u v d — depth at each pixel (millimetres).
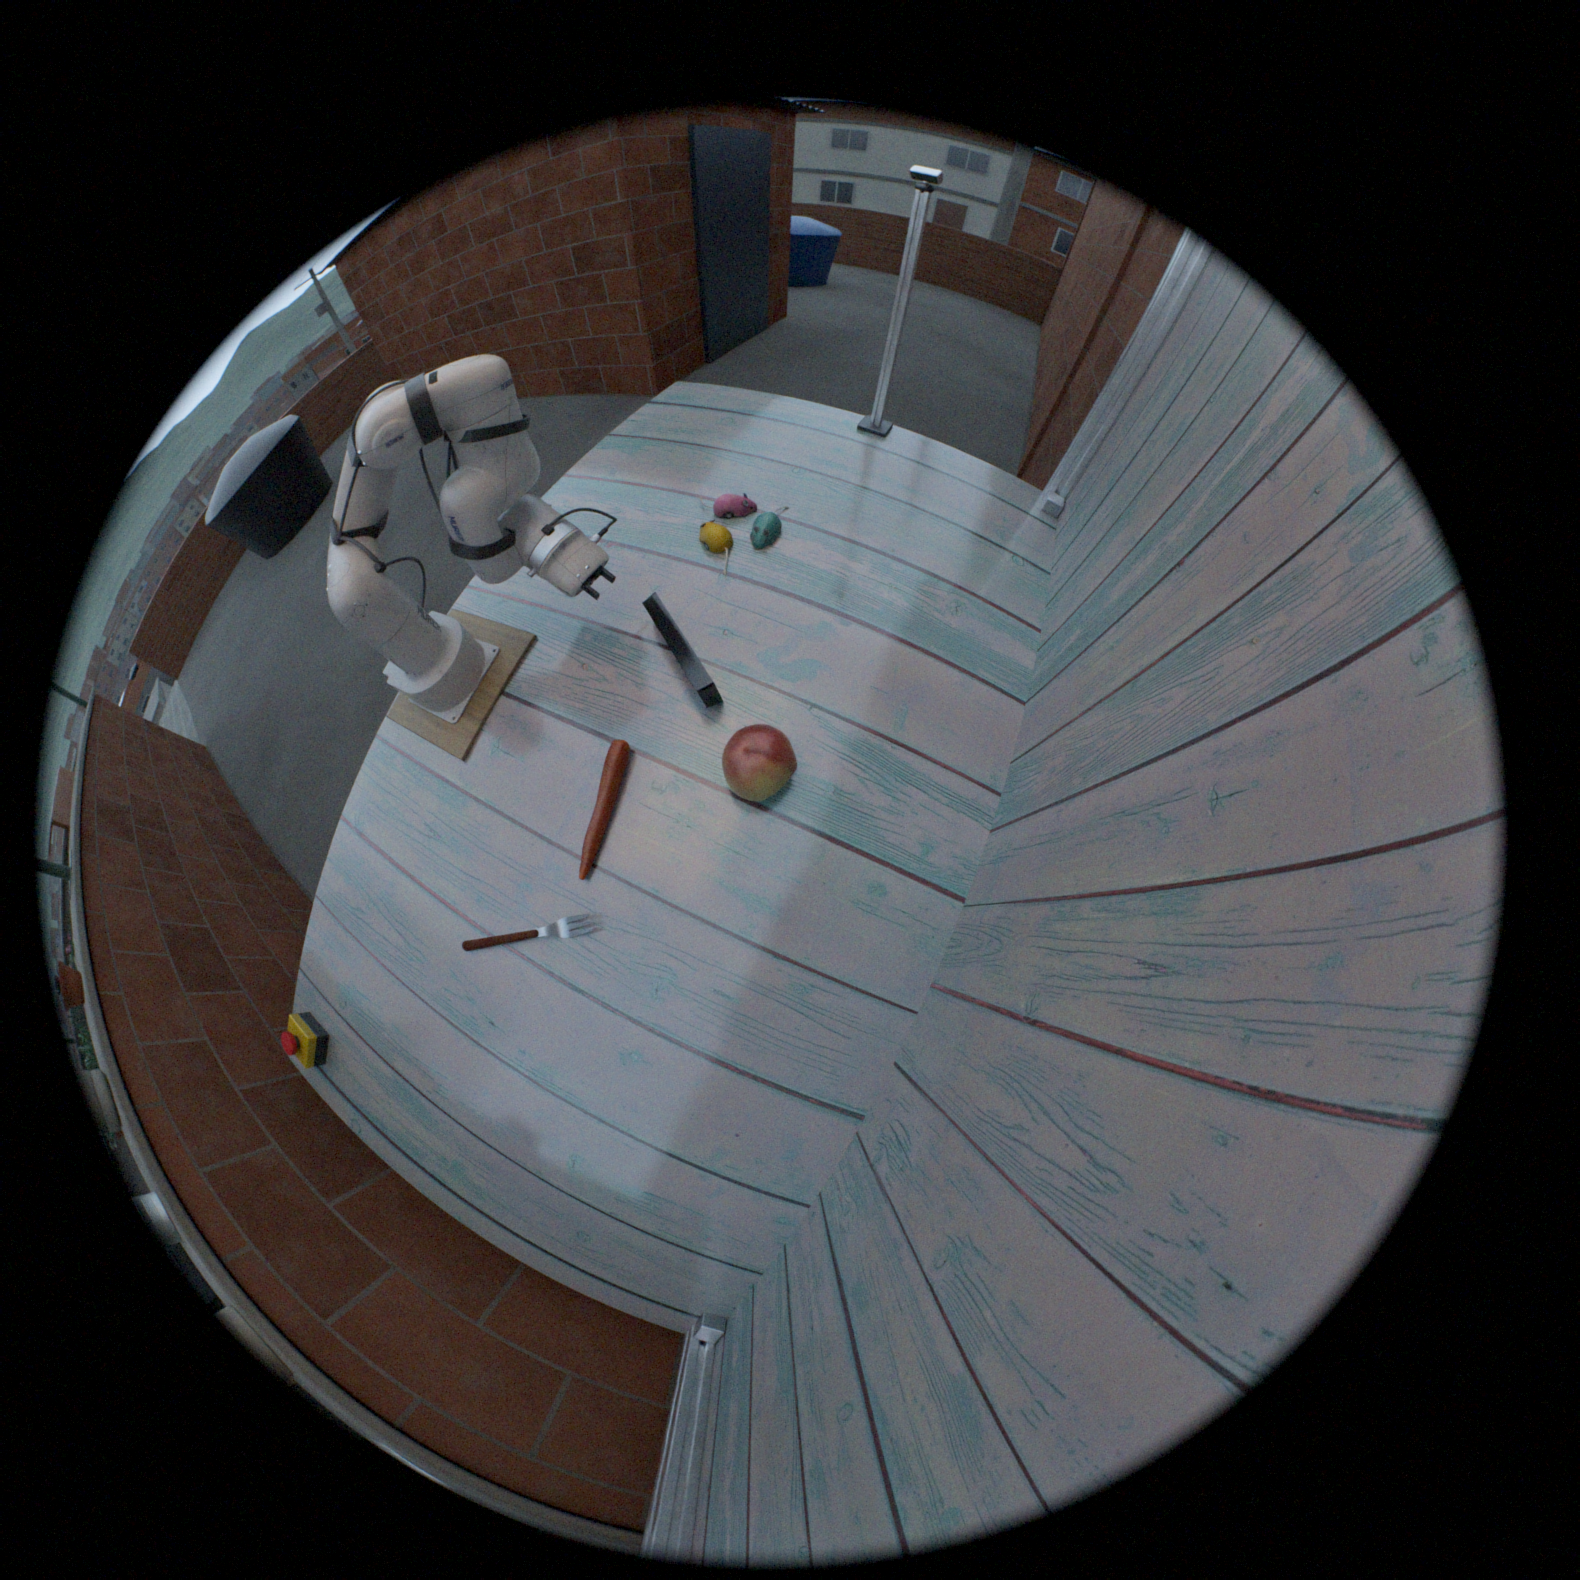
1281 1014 99
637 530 635
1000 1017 346
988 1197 224
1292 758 128
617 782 546
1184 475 236
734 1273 454
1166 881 216
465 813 556
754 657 595
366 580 325
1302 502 89
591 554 477
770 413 701
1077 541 536
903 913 544
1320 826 103
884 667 596
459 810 557
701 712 581
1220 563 197
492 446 295
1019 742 569
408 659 454
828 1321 261
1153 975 197
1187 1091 133
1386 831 60
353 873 538
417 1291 305
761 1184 484
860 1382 164
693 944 535
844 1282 293
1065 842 364
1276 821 135
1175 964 183
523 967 525
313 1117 482
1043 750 482
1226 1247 58
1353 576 65
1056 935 321
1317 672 108
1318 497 71
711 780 567
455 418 242
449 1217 518
